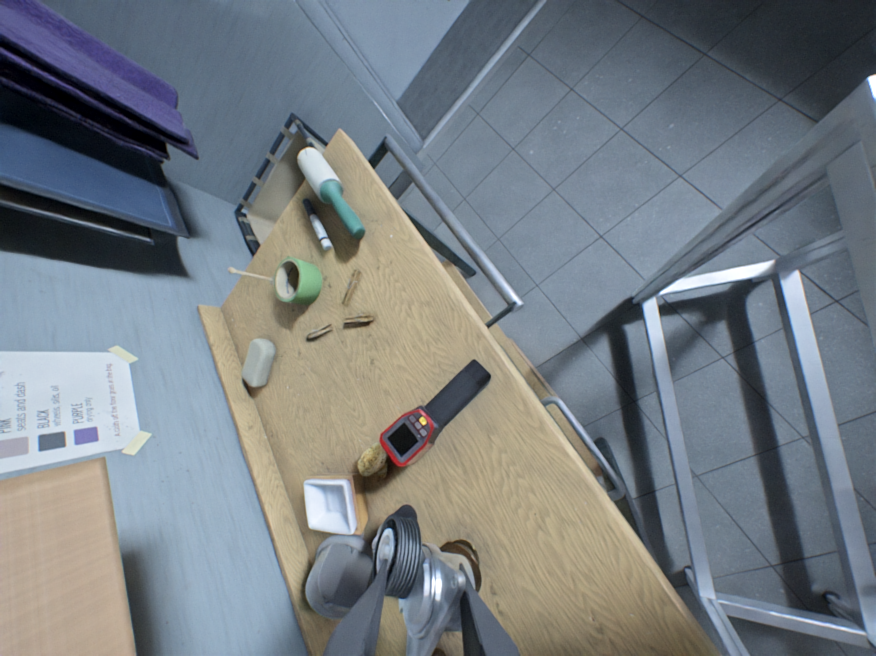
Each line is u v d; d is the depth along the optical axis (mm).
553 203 1149
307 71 906
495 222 1269
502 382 370
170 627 396
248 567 497
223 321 730
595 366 1064
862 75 766
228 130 926
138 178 630
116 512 422
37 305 497
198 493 507
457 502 398
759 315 853
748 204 360
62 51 510
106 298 586
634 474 998
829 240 592
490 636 157
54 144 528
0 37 413
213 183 1030
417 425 328
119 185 580
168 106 648
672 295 956
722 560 883
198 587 438
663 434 961
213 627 425
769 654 830
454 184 1375
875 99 205
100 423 466
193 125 872
